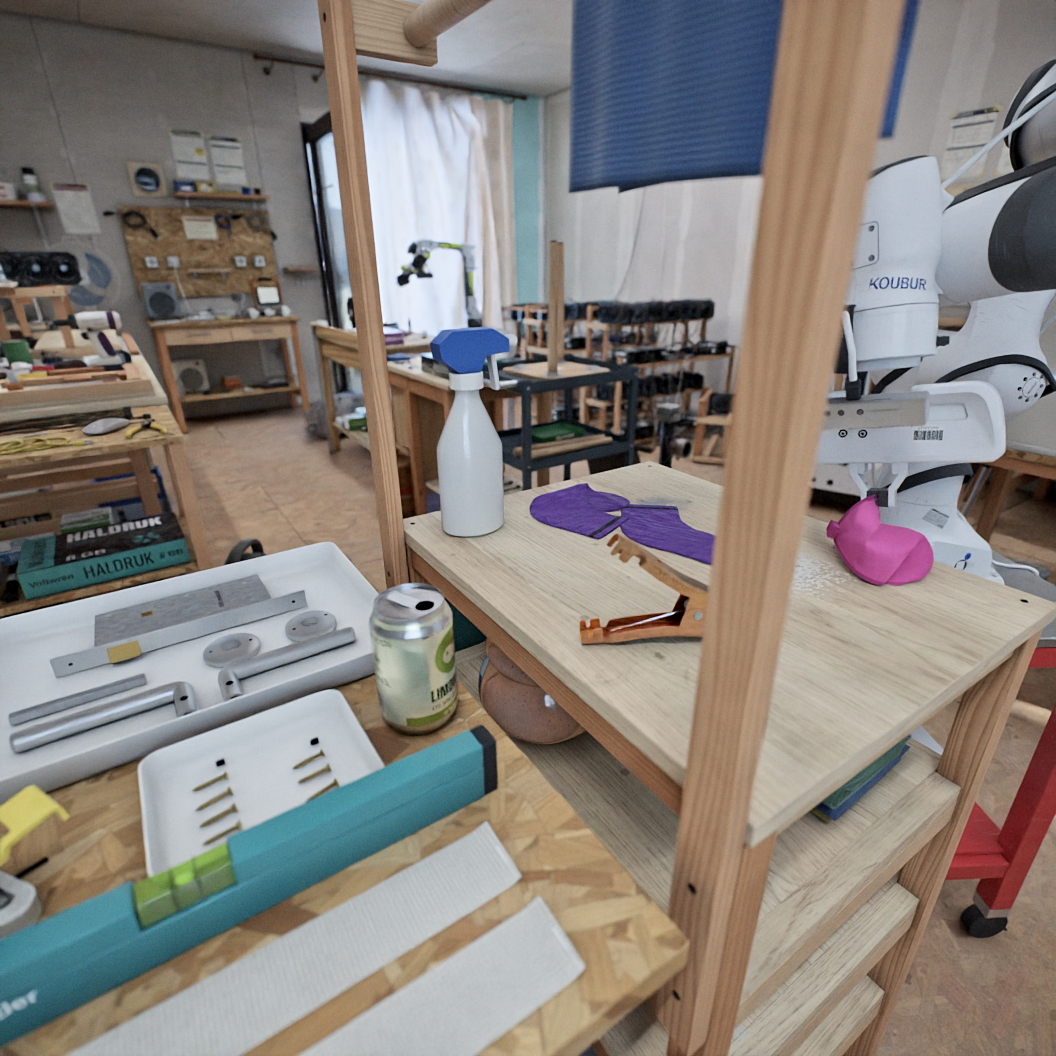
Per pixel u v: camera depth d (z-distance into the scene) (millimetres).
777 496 263
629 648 514
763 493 269
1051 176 503
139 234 4354
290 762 477
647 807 632
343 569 755
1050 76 642
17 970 298
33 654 612
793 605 576
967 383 547
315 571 771
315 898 377
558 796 447
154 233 4353
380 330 644
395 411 3088
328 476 3600
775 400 253
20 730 488
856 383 560
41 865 400
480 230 5111
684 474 928
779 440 256
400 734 507
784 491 260
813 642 520
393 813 402
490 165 5438
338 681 557
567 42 4260
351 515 3043
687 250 4726
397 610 474
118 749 467
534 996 326
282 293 5004
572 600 587
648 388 4280
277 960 343
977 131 3080
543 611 569
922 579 620
